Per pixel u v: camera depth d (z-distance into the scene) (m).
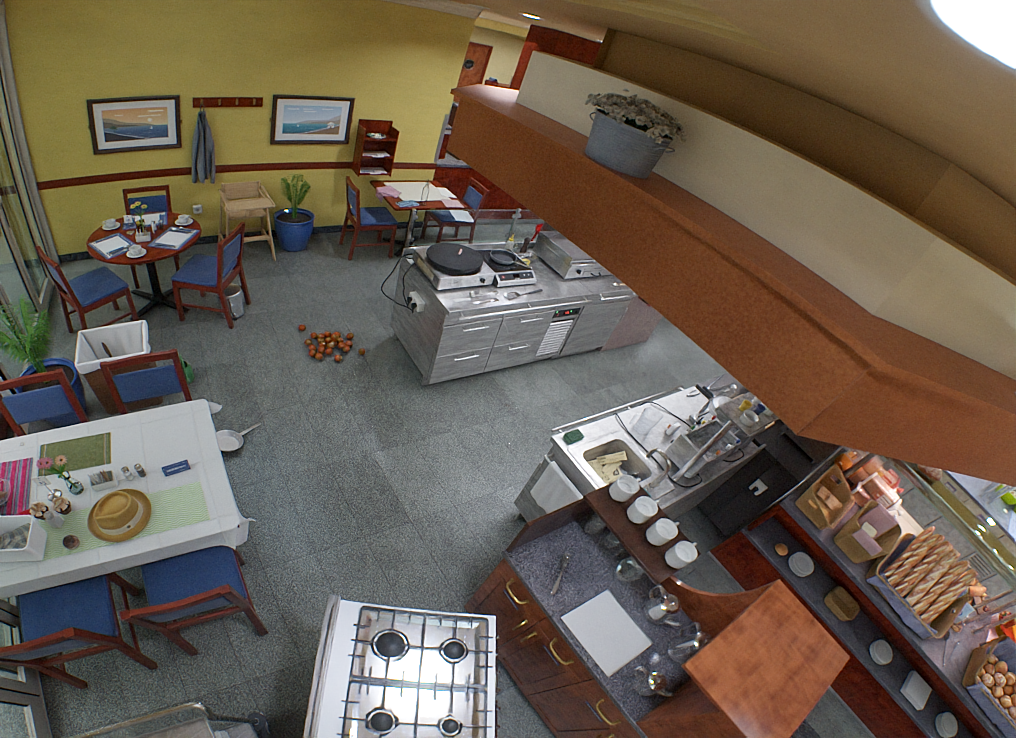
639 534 1.579
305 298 4.044
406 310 3.546
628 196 1.675
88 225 3.370
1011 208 1.283
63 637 1.046
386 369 3.662
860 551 2.217
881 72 0.605
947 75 0.424
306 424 3.042
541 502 2.526
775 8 0.528
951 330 1.331
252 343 3.446
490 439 3.417
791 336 1.314
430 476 3.026
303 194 4.245
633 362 4.672
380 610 1.502
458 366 3.536
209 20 2.740
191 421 1.993
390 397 3.453
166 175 3.518
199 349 3.230
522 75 5.480
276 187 4.270
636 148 1.590
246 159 3.871
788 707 0.983
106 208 3.376
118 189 3.330
